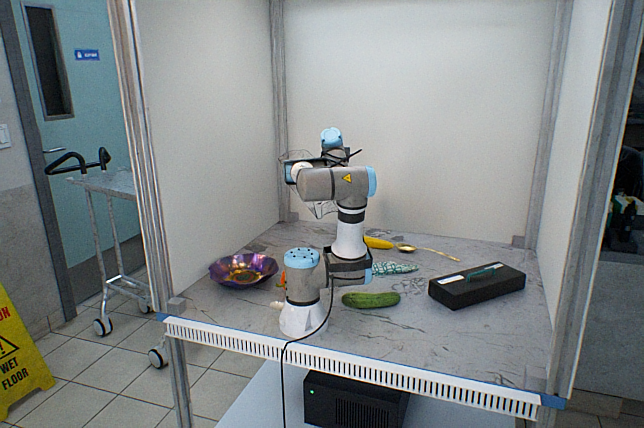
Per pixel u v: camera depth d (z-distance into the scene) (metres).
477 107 1.592
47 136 2.604
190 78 1.308
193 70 1.318
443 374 0.993
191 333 1.197
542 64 1.482
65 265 2.677
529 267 1.496
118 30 1.025
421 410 1.676
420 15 1.567
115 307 2.889
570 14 1.381
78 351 2.445
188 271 1.392
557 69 1.444
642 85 4.795
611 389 1.895
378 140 1.756
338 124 1.794
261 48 1.684
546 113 1.486
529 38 1.473
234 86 1.535
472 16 1.512
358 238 1.086
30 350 2.109
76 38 2.729
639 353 1.813
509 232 1.685
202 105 1.376
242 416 1.662
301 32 1.734
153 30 1.149
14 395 2.021
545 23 1.445
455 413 1.659
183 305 1.253
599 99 0.736
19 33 2.392
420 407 1.691
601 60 0.740
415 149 1.715
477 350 1.069
